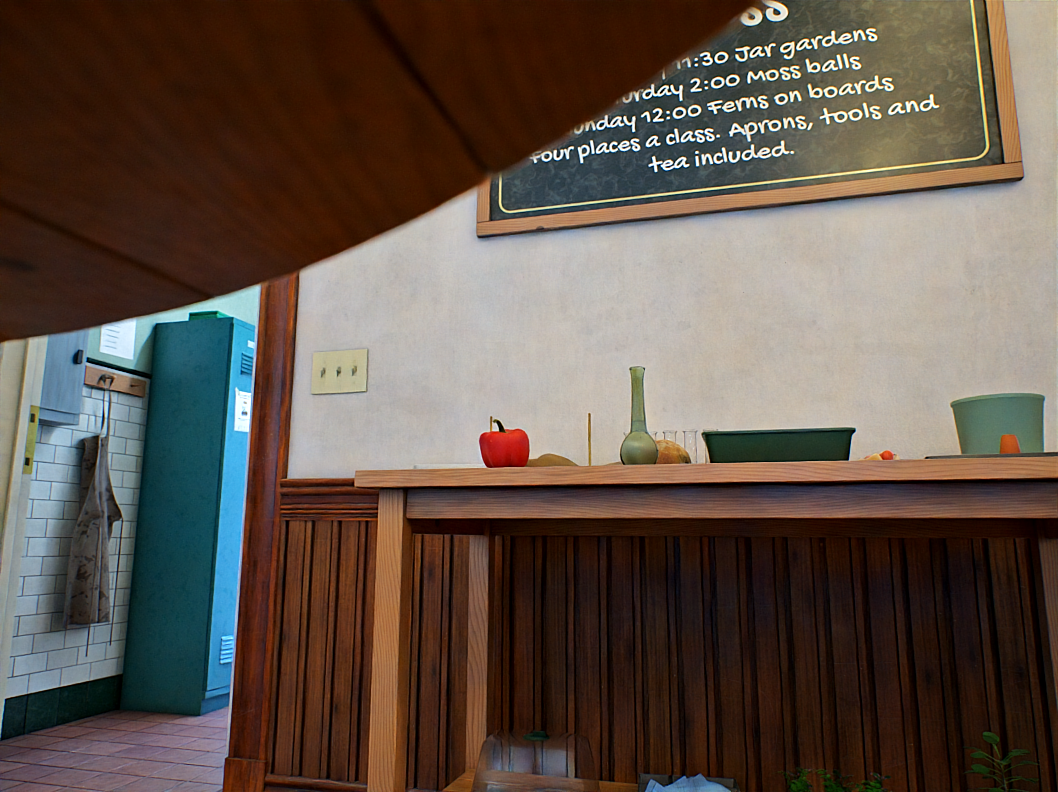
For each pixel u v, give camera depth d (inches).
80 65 6.40
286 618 77.34
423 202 8.97
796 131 71.67
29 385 97.59
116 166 8.15
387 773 47.84
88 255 10.75
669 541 68.30
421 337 79.20
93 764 104.84
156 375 148.74
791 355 68.63
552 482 46.94
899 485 43.05
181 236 10.04
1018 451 46.99
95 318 13.87
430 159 7.95
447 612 72.87
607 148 76.70
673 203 73.30
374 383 79.79
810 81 72.13
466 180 8.41
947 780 59.34
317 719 74.55
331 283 83.36
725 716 64.53
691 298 72.05
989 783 58.59
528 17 5.77
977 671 60.07
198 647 135.87
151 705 136.48
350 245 10.31
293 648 76.54
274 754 75.61
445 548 74.00
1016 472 40.13
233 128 7.37
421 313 79.68
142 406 146.86
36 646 122.95
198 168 8.18
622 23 5.83
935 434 64.28
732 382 69.66
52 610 126.05
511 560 72.27
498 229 77.98
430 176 8.33
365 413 79.47
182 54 6.24
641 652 67.39
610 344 73.46
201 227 9.75
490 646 66.05
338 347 81.73
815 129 71.21
